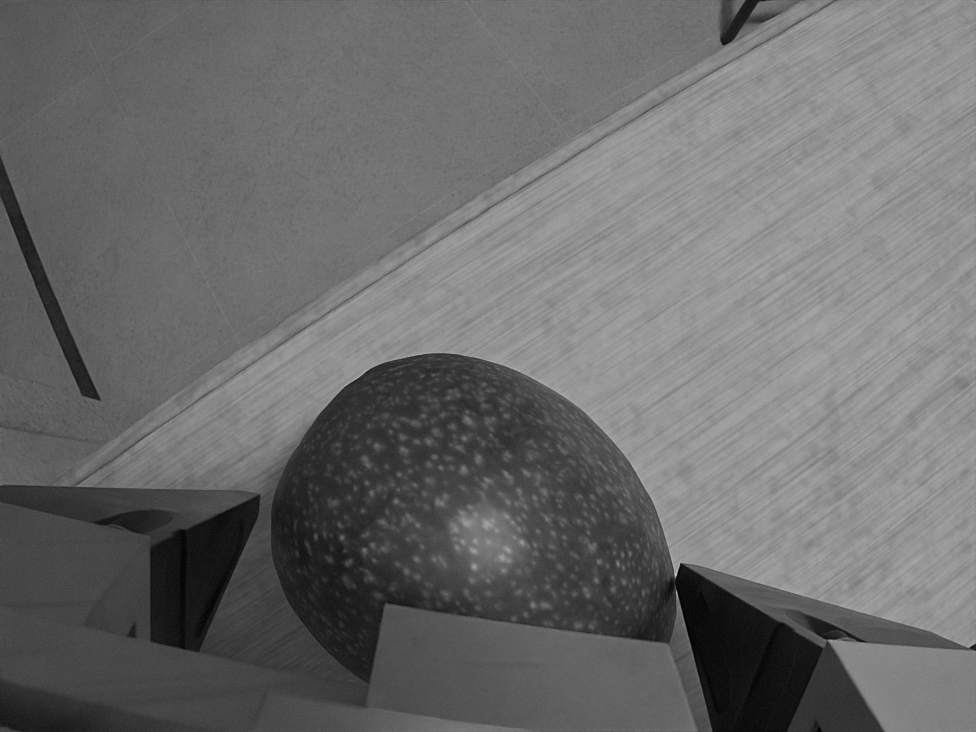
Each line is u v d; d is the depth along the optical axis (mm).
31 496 105
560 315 216
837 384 206
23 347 1201
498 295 218
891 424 203
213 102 1252
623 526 146
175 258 1205
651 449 207
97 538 89
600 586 140
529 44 1224
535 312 216
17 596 75
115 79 1281
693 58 1199
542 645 70
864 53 223
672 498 204
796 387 207
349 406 151
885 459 201
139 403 1166
